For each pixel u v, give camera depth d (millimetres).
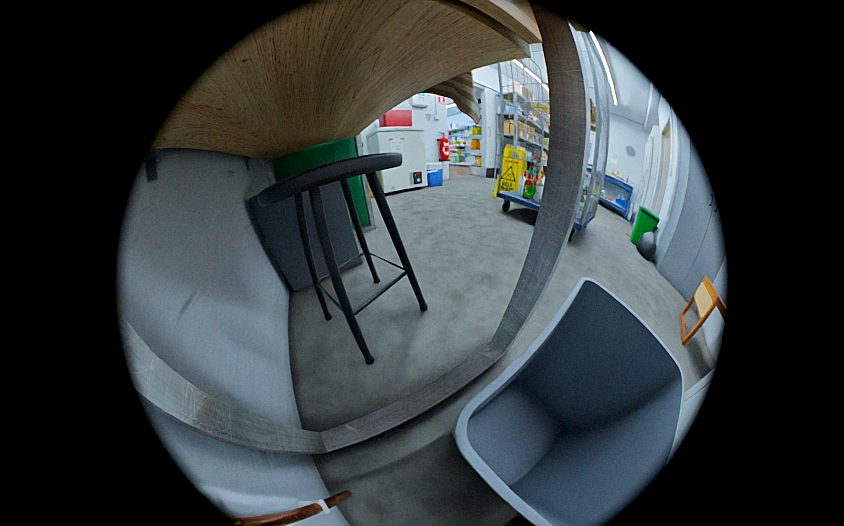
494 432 264
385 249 874
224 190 229
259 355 275
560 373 236
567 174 134
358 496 152
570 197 146
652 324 309
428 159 2331
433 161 2391
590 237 977
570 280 612
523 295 284
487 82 1632
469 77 170
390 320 534
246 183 370
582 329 187
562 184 147
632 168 1300
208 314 149
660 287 446
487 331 479
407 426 298
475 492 159
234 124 85
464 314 534
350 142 783
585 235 998
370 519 103
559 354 235
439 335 483
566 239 186
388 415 297
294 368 396
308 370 397
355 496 150
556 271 666
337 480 176
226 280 234
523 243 867
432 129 2018
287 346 443
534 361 289
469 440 259
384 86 189
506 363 395
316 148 698
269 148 331
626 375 108
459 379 355
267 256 519
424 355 438
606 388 141
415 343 468
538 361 283
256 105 81
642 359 86
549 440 211
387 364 422
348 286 670
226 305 215
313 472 168
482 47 60
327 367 409
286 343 446
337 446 230
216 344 148
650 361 71
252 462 69
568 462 108
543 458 175
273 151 389
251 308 318
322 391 354
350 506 124
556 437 209
